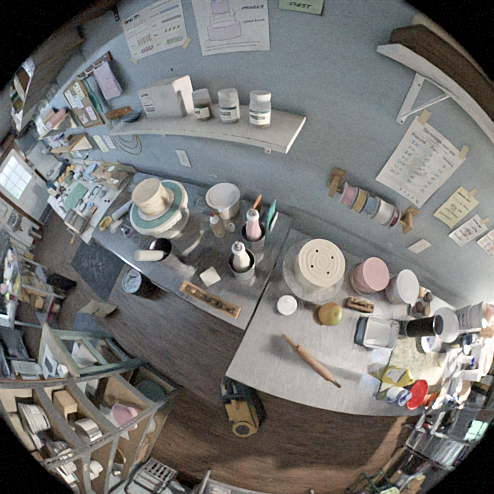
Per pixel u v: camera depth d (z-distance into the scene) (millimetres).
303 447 1020
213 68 341
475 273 416
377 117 302
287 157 596
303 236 846
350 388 567
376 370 583
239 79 365
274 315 718
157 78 392
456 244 426
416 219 501
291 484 757
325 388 582
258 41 229
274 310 725
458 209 321
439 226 441
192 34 218
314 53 221
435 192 358
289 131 378
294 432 1114
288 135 370
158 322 1580
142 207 669
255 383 612
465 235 358
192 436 1107
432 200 389
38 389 228
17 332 1113
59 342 729
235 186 835
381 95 239
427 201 407
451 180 279
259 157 654
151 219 725
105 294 1687
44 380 318
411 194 430
